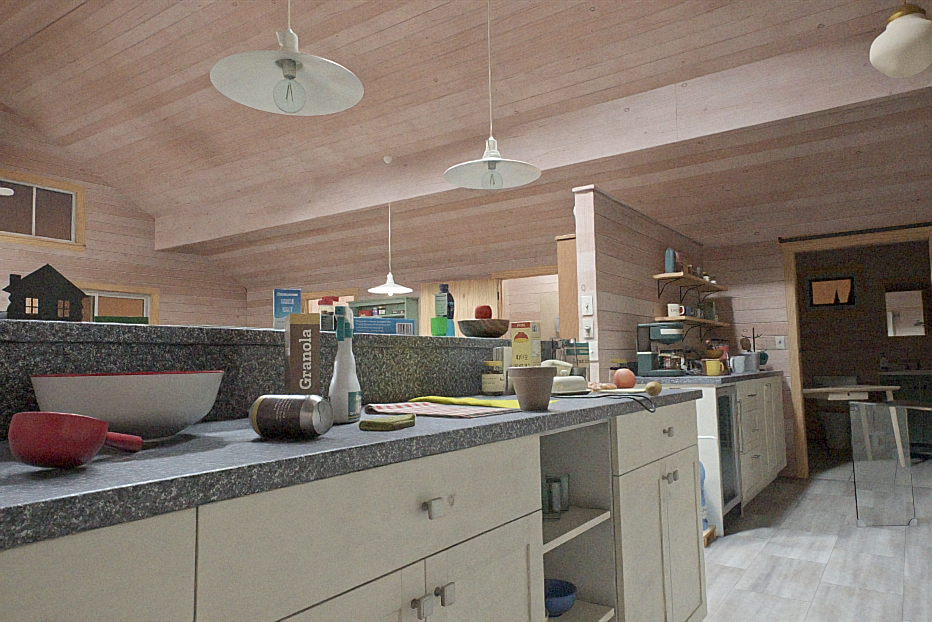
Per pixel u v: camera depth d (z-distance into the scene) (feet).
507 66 16.563
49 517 1.865
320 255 27.522
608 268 13.354
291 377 4.269
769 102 14.460
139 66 20.426
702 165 17.626
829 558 10.802
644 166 18.211
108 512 1.996
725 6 13.803
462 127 18.817
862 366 24.899
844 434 23.551
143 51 19.799
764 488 16.555
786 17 13.663
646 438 6.271
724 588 9.430
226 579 2.404
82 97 22.606
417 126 19.285
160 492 2.132
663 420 6.732
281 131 21.207
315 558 2.757
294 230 26.327
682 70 15.332
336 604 2.843
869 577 9.883
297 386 4.276
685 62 15.136
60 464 2.337
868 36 13.472
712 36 14.428
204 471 2.281
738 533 12.350
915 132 15.159
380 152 20.747
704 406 12.415
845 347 25.241
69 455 2.317
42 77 22.272
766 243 18.766
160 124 22.690
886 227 17.022
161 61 19.952
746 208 18.552
